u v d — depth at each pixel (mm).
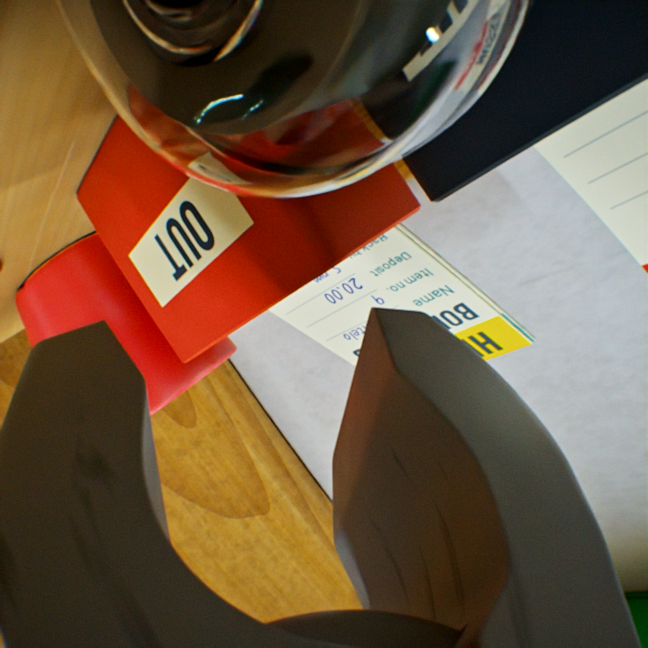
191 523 443
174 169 166
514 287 295
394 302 220
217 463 474
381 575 122
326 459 500
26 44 105
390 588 118
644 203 142
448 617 85
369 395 119
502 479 79
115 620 54
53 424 78
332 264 149
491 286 304
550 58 85
